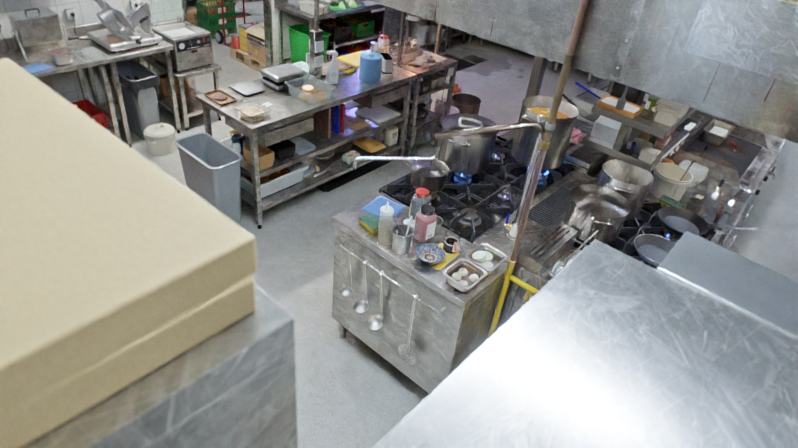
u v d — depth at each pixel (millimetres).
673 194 3322
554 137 3319
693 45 1745
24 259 410
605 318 801
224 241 449
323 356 3262
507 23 2172
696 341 777
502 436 624
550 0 2016
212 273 437
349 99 4283
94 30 4948
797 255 4584
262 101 4052
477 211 3007
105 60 4502
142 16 4638
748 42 1637
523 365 714
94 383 391
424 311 2677
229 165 3792
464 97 6156
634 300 840
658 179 3339
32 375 349
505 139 3883
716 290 869
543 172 3443
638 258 2791
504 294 2713
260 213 4150
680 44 1773
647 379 712
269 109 3948
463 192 3264
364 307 2981
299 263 3942
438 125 5527
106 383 399
